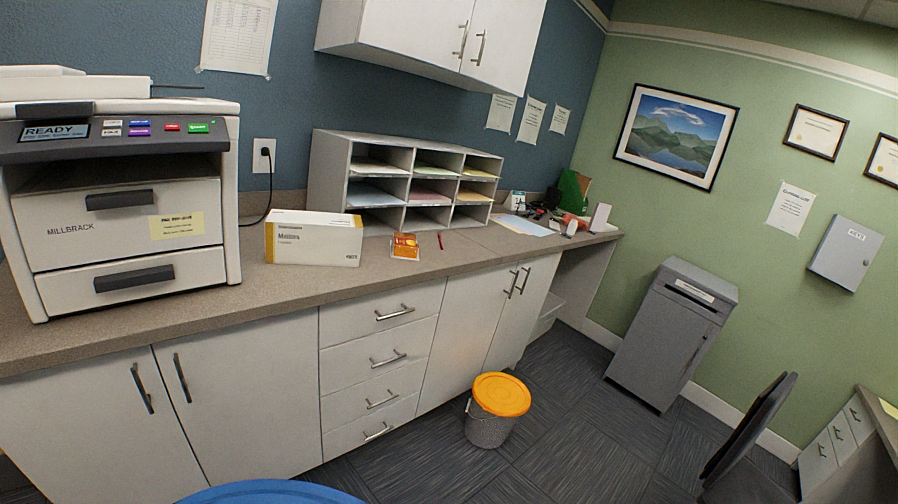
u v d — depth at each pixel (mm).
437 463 1378
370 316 971
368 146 1284
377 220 1299
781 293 1584
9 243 331
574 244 1687
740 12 1385
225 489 472
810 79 1226
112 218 454
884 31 856
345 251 893
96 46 550
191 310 593
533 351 2318
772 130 1461
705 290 1588
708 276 1800
